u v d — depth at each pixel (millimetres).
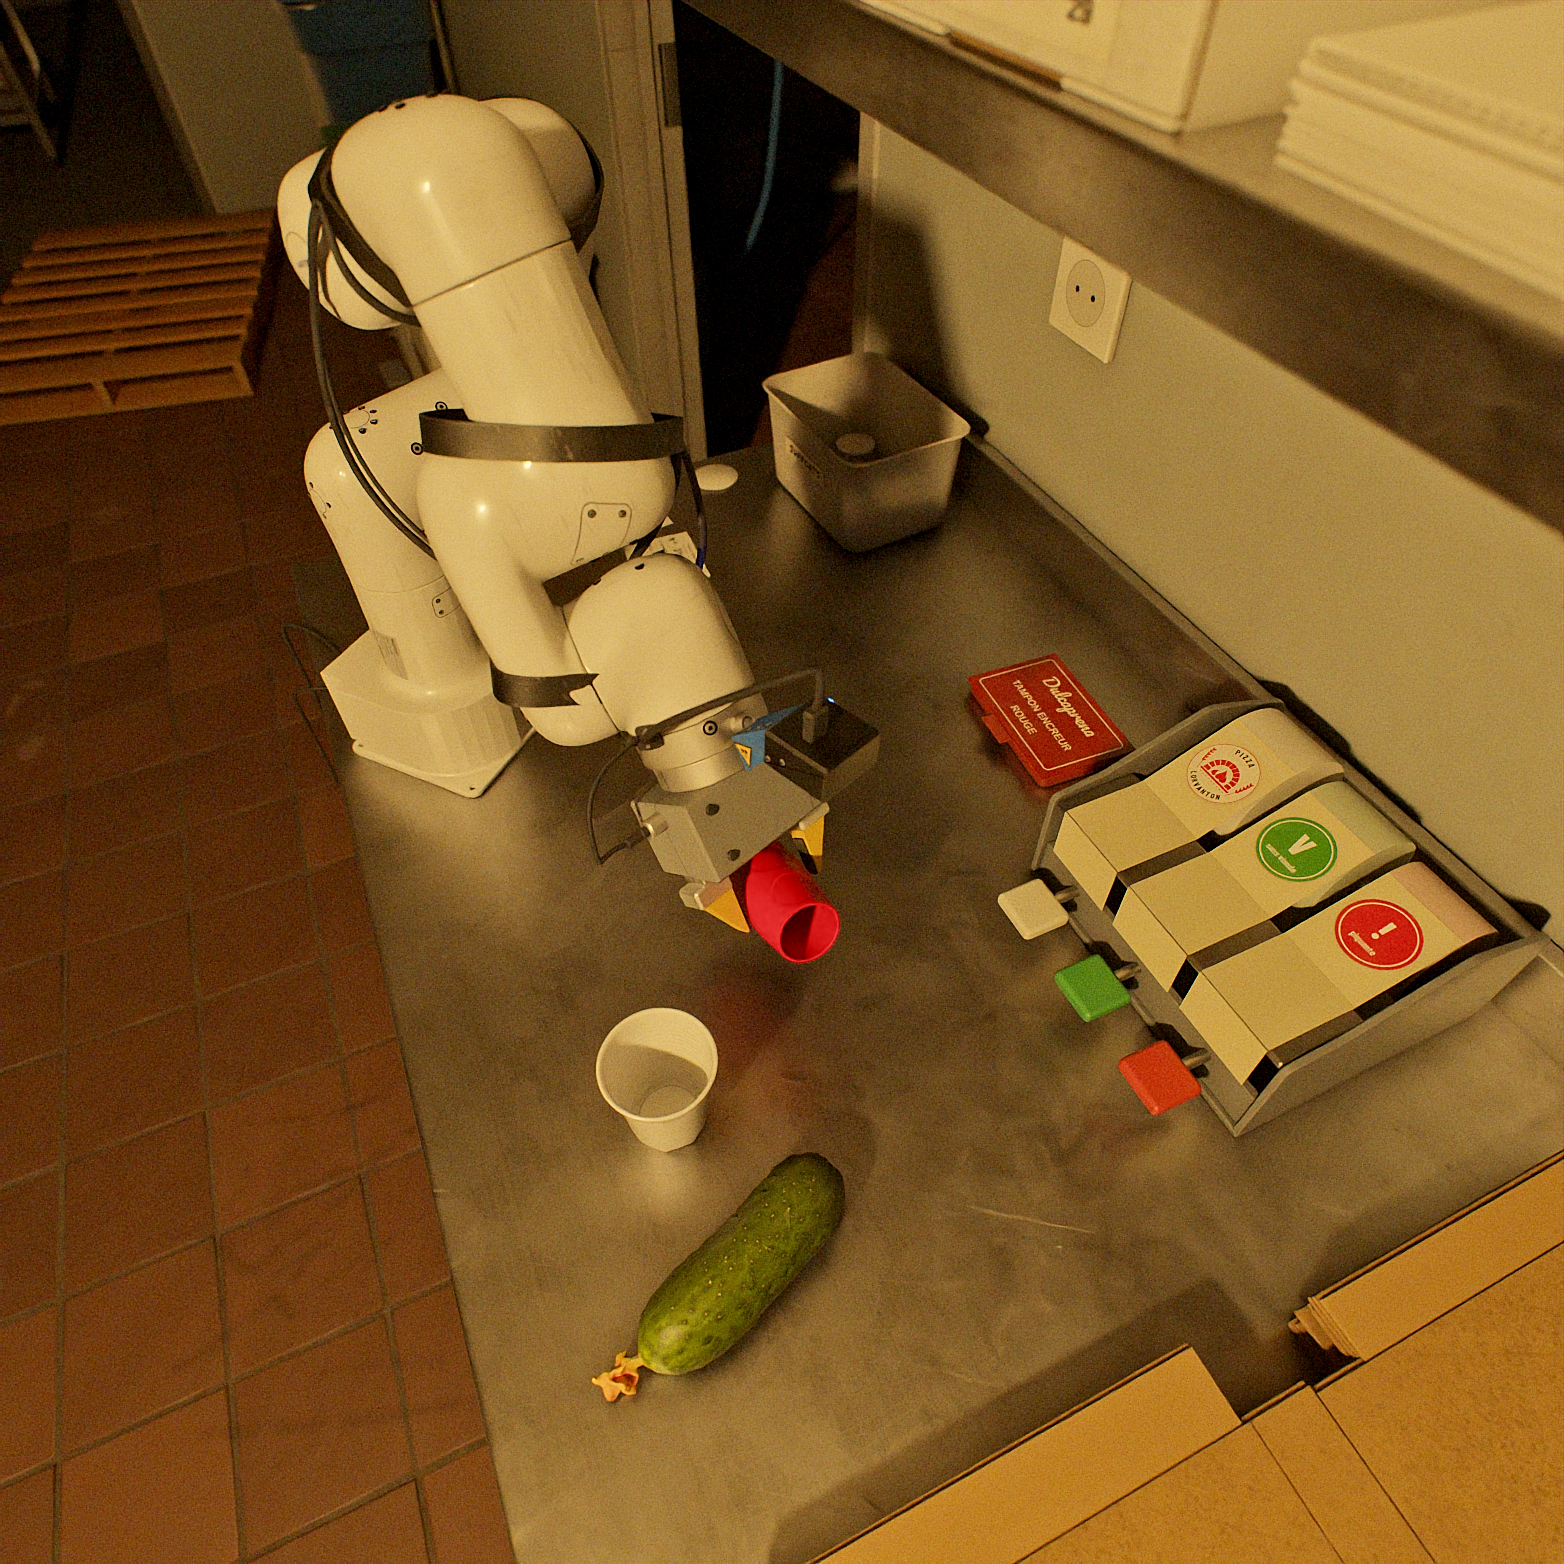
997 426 1025
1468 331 221
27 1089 1623
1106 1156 619
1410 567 654
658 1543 499
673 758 548
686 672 530
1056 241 858
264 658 2291
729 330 3303
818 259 3655
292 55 3527
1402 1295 526
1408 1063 655
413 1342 1373
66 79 5248
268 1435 1307
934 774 825
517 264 435
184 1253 1454
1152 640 882
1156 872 650
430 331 457
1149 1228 592
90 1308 1409
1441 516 624
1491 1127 627
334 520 671
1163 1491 473
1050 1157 619
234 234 3811
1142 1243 586
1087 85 310
